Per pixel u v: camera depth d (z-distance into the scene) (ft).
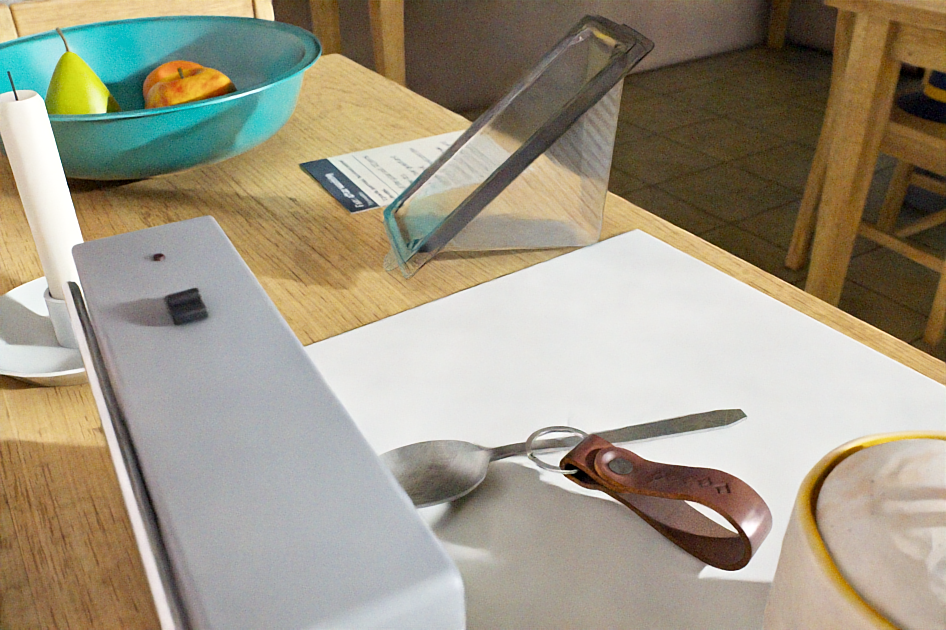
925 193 8.116
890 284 7.179
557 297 1.628
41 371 1.438
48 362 1.460
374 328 1.548
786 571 0.823
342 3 9.593
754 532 1.025
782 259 7.578
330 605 0.549
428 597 0.562
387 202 2.010
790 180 9.033
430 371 1.433
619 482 1.108
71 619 1.026
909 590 0.708
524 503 1.169
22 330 1.547
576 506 1.163
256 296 0.880
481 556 1.091
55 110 2.091
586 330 1.530
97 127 1.851
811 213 7.087
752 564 1.072
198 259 0.950
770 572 1.061
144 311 0.858
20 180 1.347
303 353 0.792
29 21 3.190
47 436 1.315
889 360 1.436
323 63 3.015
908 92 6.762
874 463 0.827
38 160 1.334
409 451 1.214
